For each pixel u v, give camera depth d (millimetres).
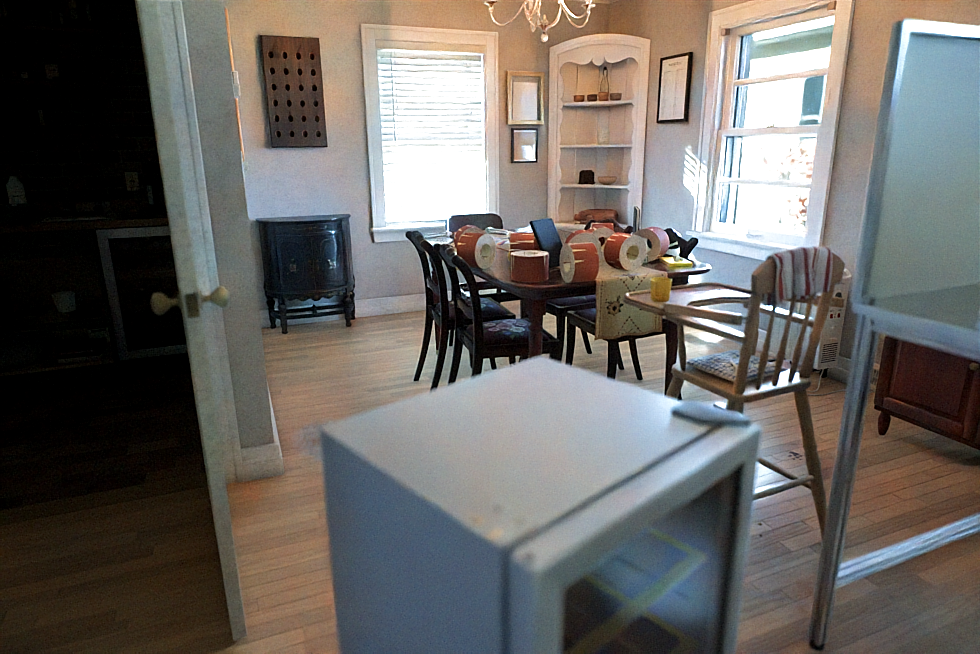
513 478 779
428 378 3521
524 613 633
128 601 1800
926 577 1862
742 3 3732
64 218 3381
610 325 2446
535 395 1039
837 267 1767
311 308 4598
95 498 2337
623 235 2545
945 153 1379
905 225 1385
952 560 1937
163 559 1983
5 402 3250
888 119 1256
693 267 2623
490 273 2545
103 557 1996
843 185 3284
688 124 4314
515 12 4726
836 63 3224
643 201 4879
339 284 4413
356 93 4432
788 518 2164
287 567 1939
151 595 1823
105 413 3098
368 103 4457
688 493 795
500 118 4888
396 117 4615
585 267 2287
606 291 2406
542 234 2636
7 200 3667
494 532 667
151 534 2114
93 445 2762
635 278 2445
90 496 2351
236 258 2251
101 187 3834
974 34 1293
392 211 4763
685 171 4396
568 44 4816
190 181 2120
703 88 4108
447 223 3801
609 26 5030
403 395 3282
